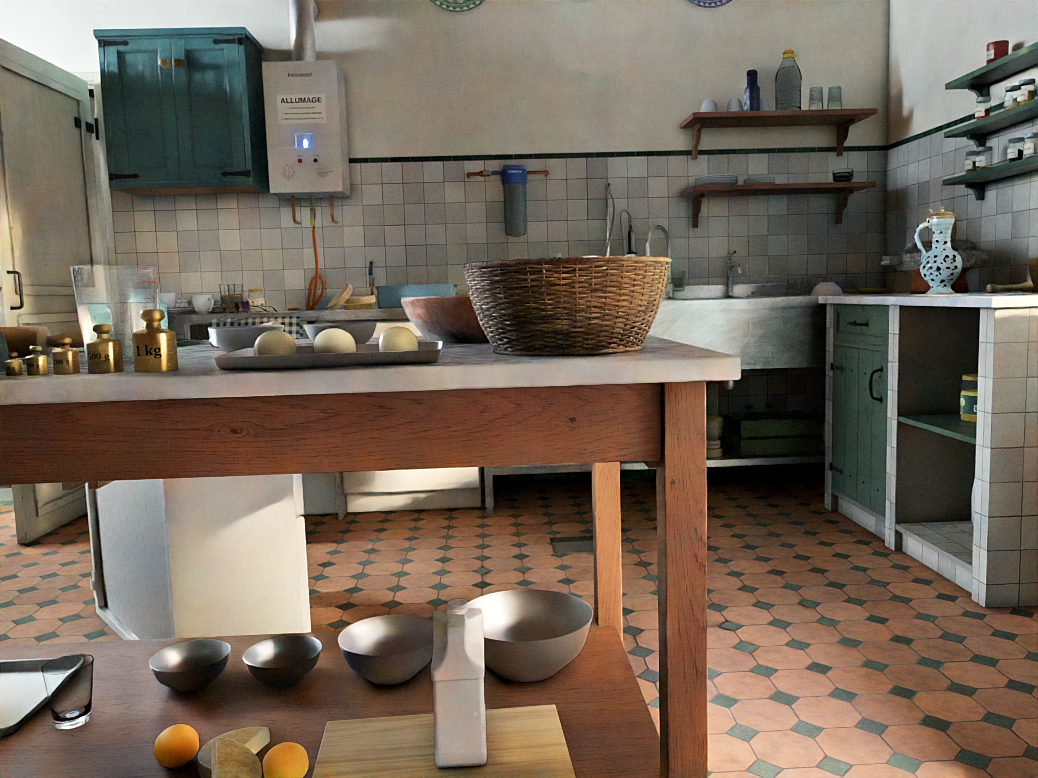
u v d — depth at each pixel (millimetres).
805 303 3547
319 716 1495
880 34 4058
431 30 3972
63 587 2824
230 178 3718
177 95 3671
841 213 4103
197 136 3701
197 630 2025
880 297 2930
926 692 1924
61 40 3911
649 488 3986
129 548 2291
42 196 3506
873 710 1850
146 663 1738
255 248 4045
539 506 3710
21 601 2701
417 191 4047
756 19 4027
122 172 3697
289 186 3798
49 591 2788
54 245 3586
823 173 4116
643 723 1438
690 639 1112
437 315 1465
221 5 3922
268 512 2125
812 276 4169
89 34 3913
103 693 1609
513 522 3462
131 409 1067
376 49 3971
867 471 3134
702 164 4088
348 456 1085
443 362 1079
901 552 2928
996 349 2327
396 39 3970
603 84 4031
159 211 4009
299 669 1586
